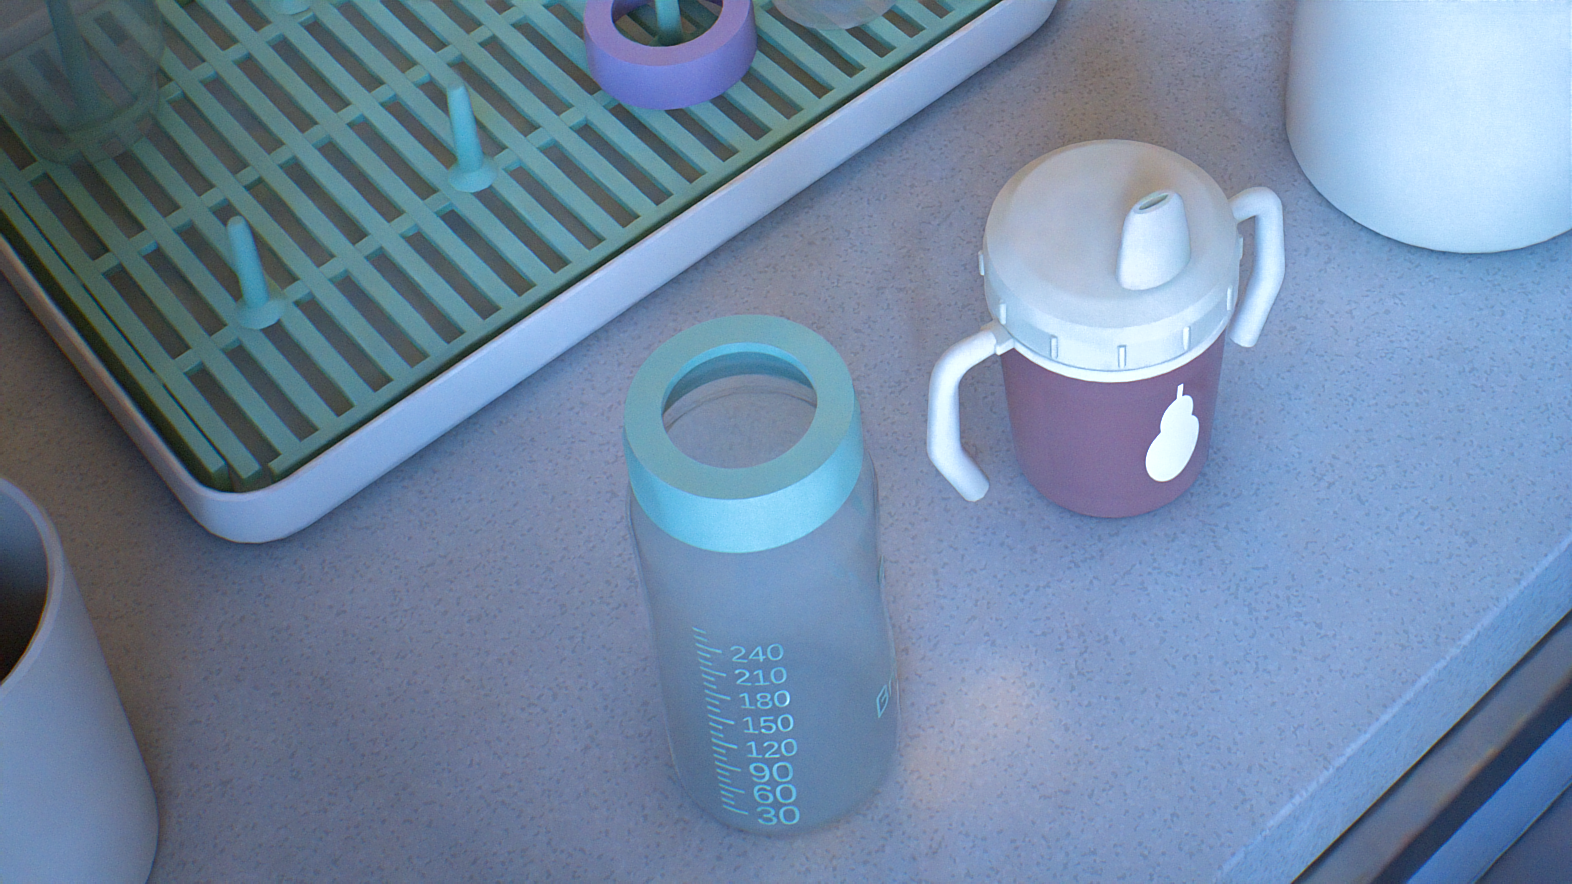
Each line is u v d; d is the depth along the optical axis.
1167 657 0.748
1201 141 0.906
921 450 0.804
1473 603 0.763
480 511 0.783
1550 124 0.838
